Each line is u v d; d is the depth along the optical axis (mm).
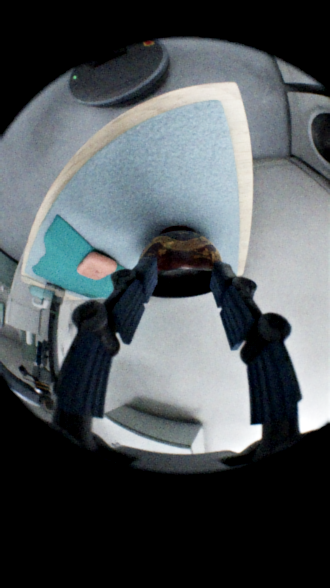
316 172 453
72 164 77
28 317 656
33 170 368
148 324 428
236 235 198
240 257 291
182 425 153
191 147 85
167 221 162
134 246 201
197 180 115
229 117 63
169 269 108
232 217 163
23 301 659
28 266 213
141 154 85
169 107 56
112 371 352
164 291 199
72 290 413
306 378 131
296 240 375
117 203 127
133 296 51
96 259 182
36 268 223
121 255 220
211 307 389
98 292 424
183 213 153
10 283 990
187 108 53
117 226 158
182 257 113
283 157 647
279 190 517
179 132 72
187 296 203
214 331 347
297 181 502
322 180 407
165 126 66
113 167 90
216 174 110
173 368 317
